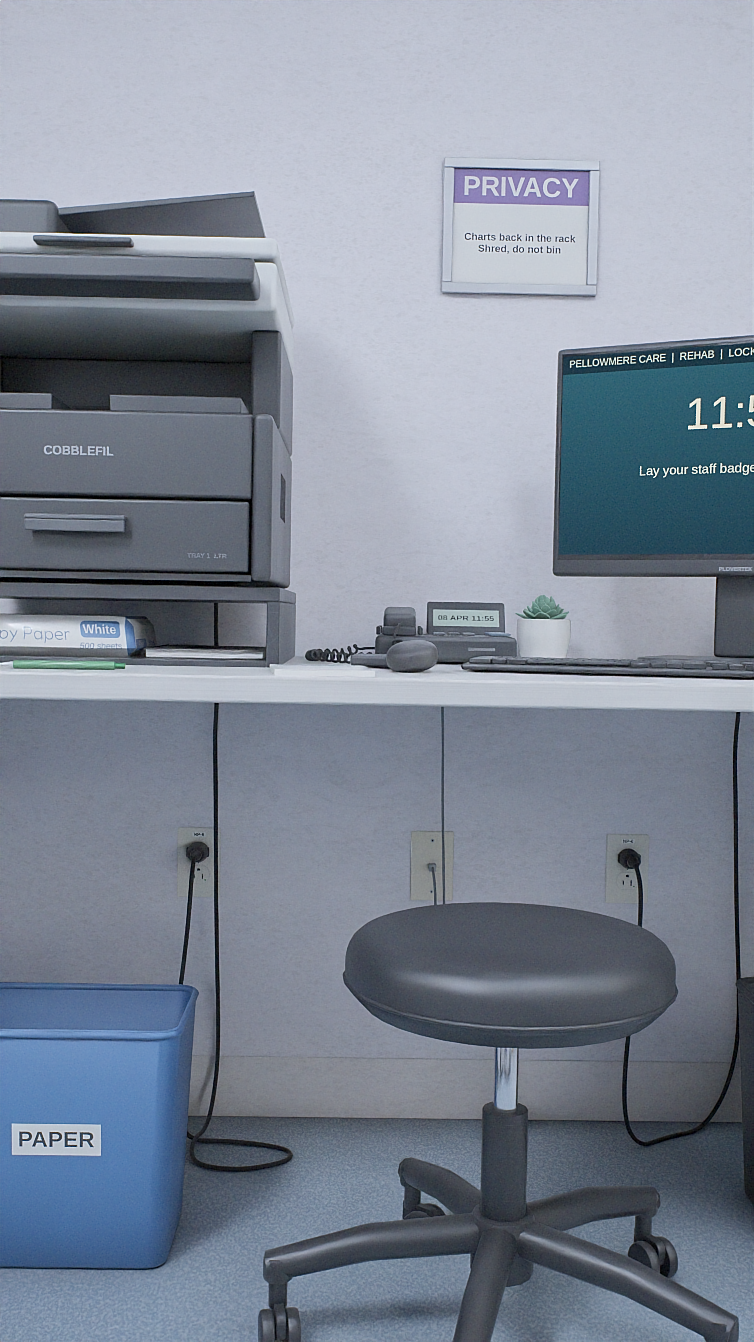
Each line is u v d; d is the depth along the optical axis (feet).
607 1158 6.693
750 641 6.216
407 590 7.051
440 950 4.586
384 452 7.014
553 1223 5.058
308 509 7.021
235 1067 7.144
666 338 7.011
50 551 5.293
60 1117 5.394
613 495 6.319
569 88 6.940
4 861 7.083
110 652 5.501
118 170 6.921
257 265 5.359
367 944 4.751
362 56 6.914
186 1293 5.292
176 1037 5.411
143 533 5.295
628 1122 6.766
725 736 7.117
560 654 6.657
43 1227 5.438
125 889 7.101
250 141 6.925
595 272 6.949
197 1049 7.149
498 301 6.986
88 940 7.111
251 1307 5.194
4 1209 5.428
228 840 7.098
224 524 5.299
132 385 6.473
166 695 4.695
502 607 6.712
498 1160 4.882
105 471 5.288
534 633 6.622
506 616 7.066
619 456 6.300
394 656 5.141
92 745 7.061
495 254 6.955
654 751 7.114
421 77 6.925
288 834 7.102
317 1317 5.130
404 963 4.526
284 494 6.155
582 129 6.951
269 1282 4.876
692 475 6.146
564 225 6.954
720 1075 7.191
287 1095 7.156
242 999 7.140
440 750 7.094
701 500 6.131
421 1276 5.463
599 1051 7.187
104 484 5.290
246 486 5.300
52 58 6.888
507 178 6.938
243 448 5.293
